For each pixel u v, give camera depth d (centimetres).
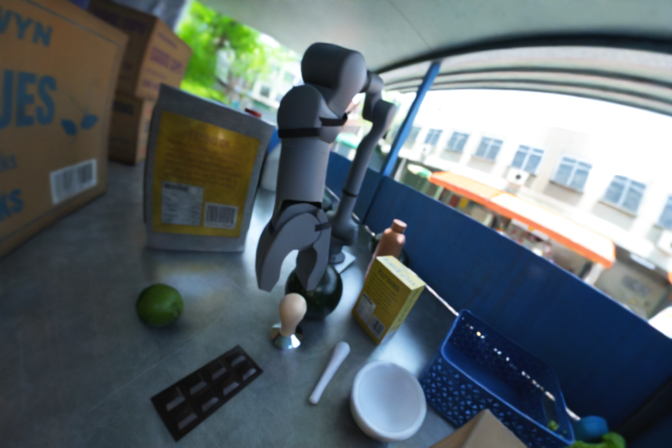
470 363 38.5
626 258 661.0
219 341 19.7
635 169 462.6
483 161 943.7
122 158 33.3
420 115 1340.4
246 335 23.1
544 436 16.0
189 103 19.8
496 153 894.7
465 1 44.1
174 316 16.0
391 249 48.8
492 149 881.2
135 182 32.2
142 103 32.0
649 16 16.9
